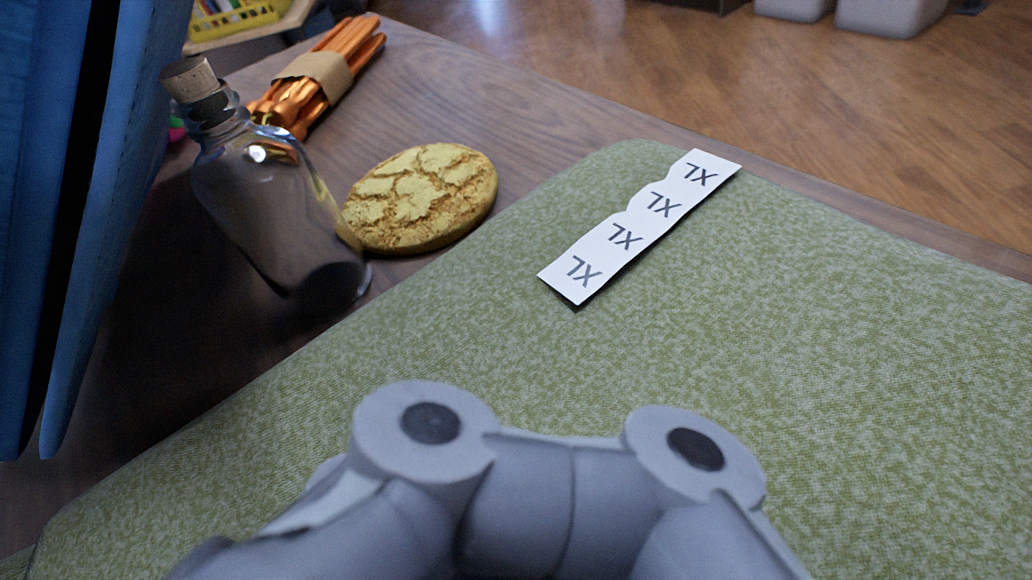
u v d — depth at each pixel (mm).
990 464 118
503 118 302
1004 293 146
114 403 206
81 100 145
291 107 317
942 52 1659
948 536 111
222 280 248
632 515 51
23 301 133
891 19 1742
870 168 1361
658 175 204
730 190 194
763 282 168
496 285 186
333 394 170
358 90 373
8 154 112
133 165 145
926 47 1697
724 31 2065
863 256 167
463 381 164
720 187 195
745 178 198
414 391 55
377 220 234
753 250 176
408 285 197
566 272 183
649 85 1891
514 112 304
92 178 116
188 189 320
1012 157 1286
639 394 151
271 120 315
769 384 145
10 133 110
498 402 158
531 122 292
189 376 208
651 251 184
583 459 52
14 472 192
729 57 1914
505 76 340
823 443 131
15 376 145
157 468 162
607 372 158
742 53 1915
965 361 135
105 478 166
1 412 150
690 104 1748
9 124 109
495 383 162
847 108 1558
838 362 145
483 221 239
